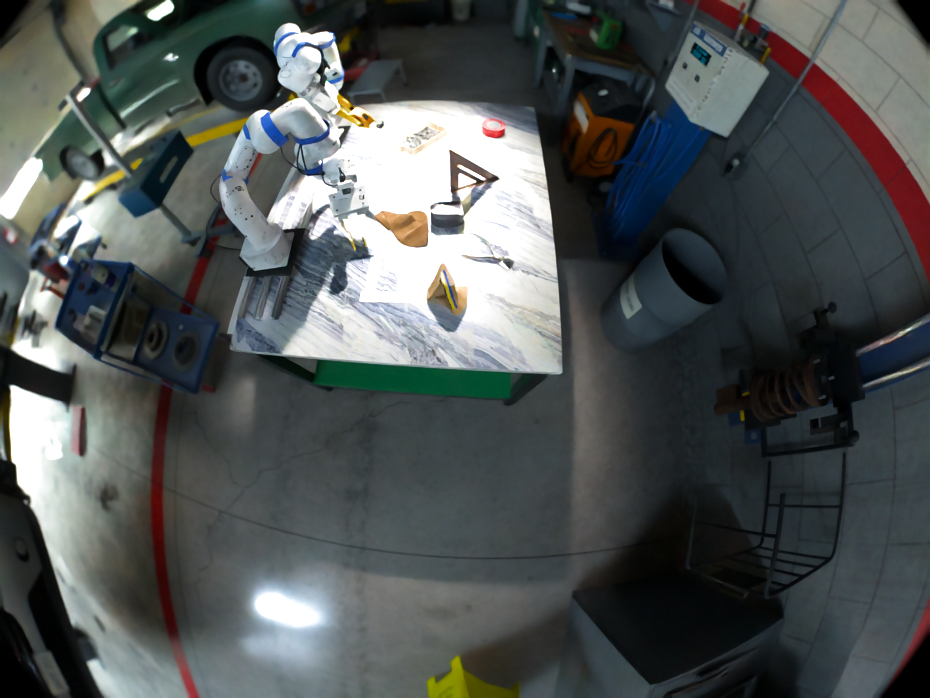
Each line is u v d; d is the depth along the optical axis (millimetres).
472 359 806
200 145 2350
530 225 948
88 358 1524
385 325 833
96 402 1409
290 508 1321
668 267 1361
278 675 926
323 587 1187
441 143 1082
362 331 827
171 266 1799
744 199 967
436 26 3265
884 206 275
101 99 1088
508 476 1408
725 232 1134
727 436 1090
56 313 1675
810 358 516
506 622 1150
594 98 1439
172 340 1455
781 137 650
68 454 1212
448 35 3085
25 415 1209
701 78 699
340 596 1176
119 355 1549
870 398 386
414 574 1240
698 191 1295
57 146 1130
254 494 1330
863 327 432
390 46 2948
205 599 1059
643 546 1265
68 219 2268
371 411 1501
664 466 1407
